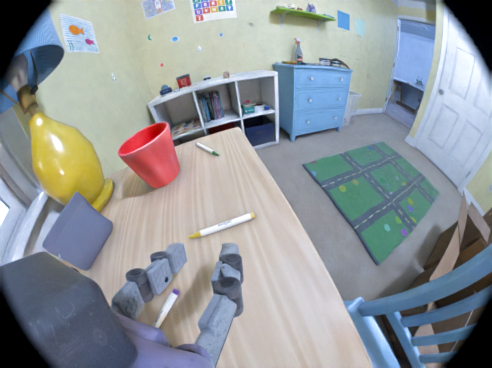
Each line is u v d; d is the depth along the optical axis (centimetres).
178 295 13.1
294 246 16.0
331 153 134.9
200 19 76.3
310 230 86.3
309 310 10.9
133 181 28.9
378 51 119.4
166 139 21.6
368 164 117.3
